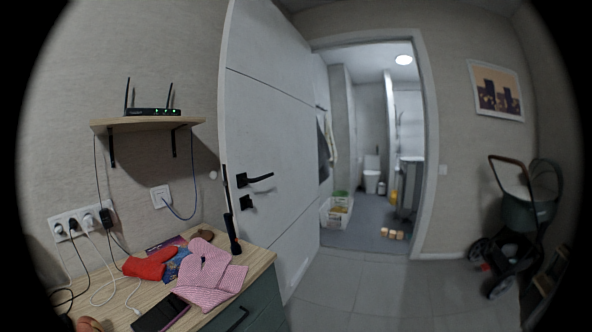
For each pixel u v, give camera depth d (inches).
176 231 19.83
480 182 31.00
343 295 36.39
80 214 5.78
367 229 72.39
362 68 97.18
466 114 30.90
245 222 23.18
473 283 21.40
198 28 19.08
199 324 6.77
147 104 15.07
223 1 21.36
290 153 36.89
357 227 75.64
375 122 130.71
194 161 23.74
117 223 11.03
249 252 17.30
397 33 35.01
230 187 20.65
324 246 62.90
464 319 12.62
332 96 98.60
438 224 39.90
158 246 15.27
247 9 18.91
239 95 21.28
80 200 6.17
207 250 16.54
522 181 19.40
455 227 36.66
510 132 21.58
